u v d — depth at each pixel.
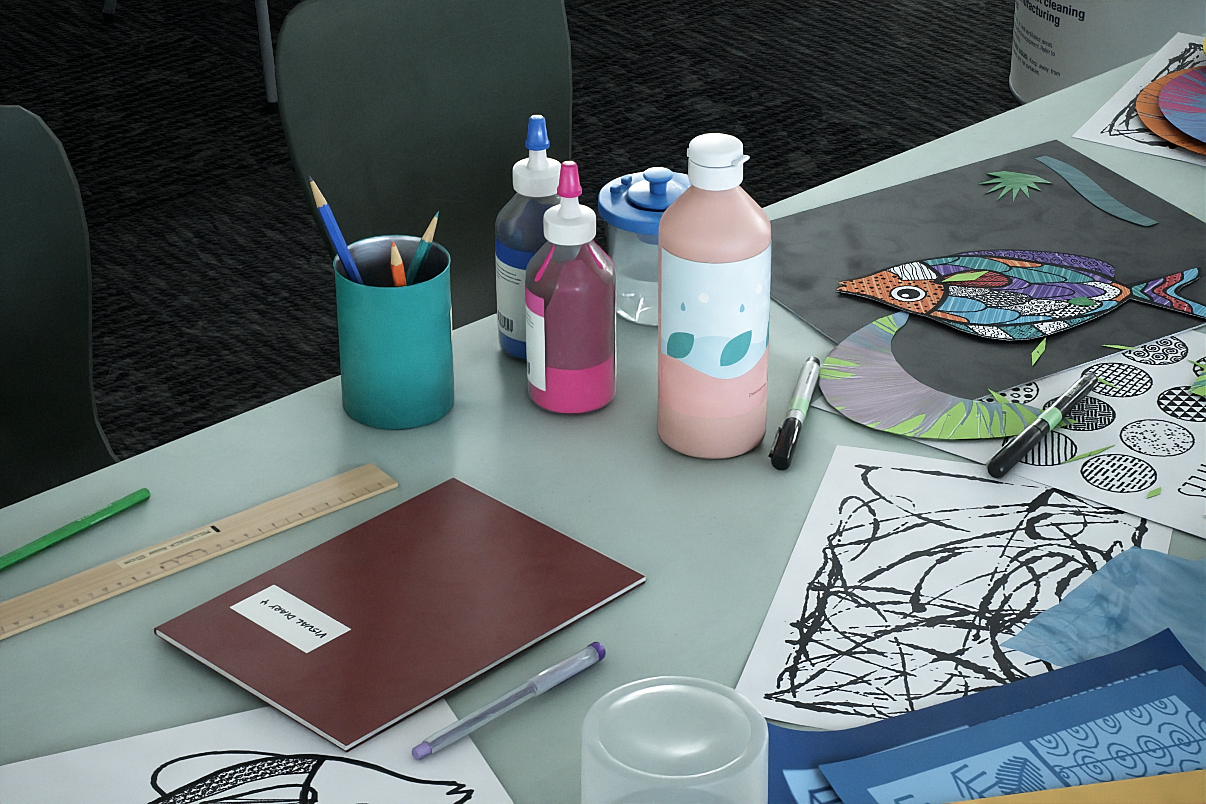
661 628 1.735
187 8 4.260
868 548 1.810
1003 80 4.015
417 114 2.499
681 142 3.846
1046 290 2.099
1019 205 2.225
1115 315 2.069
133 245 3.594
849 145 3.834
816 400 1.969
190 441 1.929
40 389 2.282
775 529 1.830
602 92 3.988
